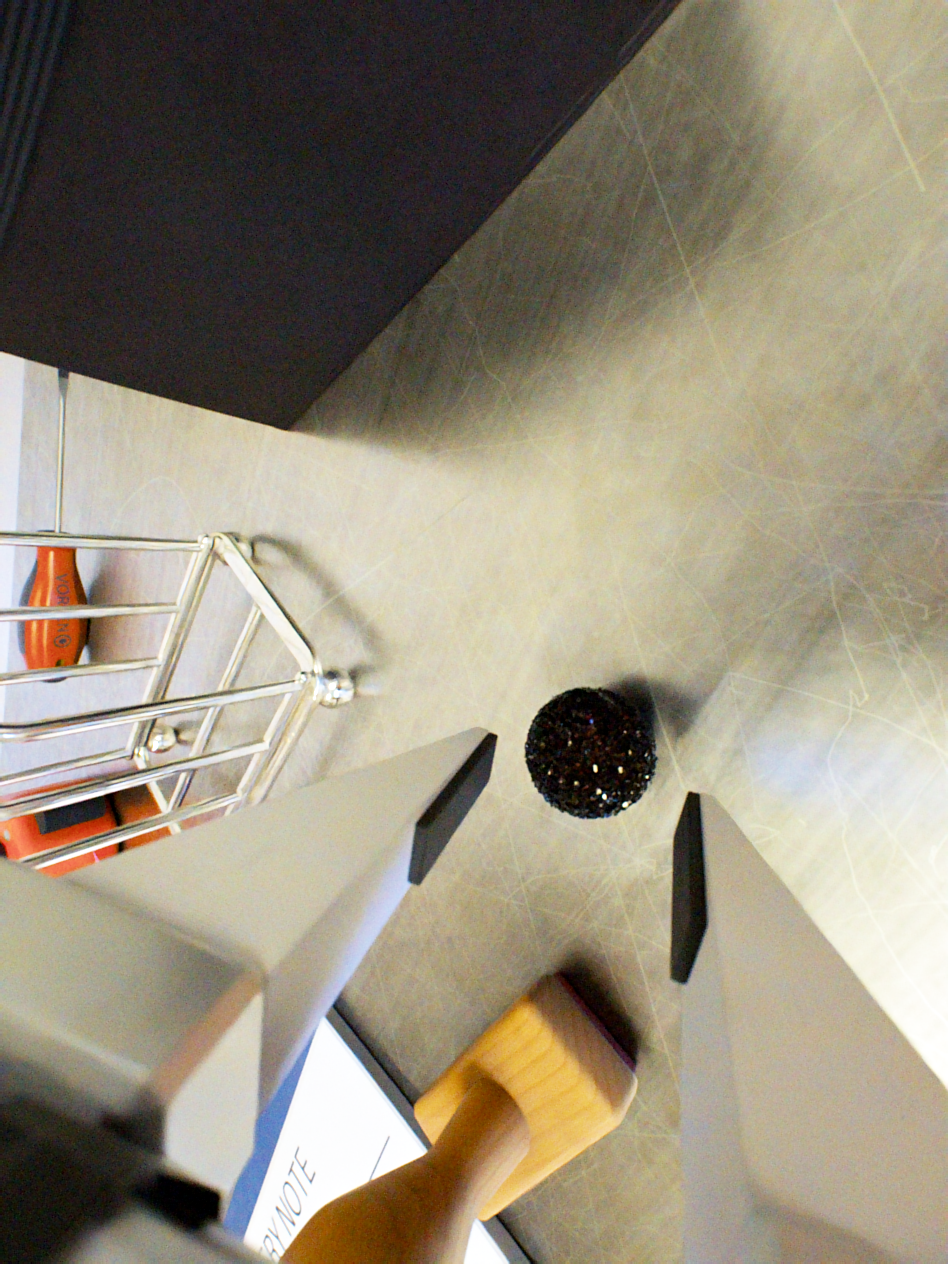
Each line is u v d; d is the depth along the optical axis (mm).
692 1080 57
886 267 90
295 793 74
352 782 79
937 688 92
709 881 72
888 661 95
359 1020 190
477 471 140
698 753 115
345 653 175
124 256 113
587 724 105
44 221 103
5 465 330
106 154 97
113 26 84
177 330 132
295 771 197
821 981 58
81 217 104
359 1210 102
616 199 113
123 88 90
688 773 117
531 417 129
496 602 140
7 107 88
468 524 143
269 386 159
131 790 279
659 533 115
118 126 94
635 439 116
